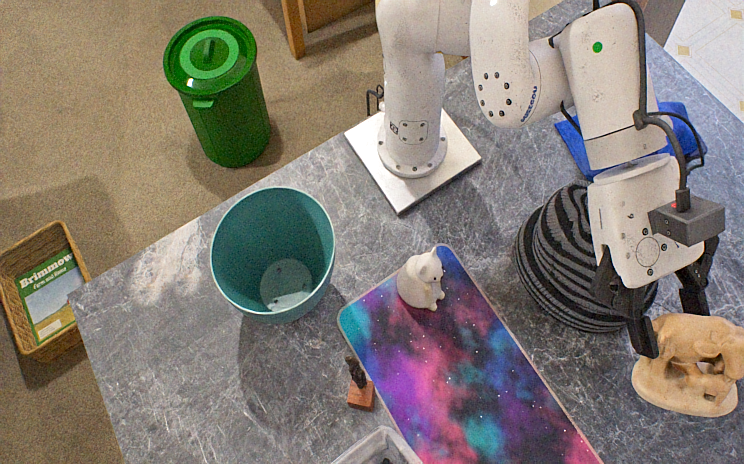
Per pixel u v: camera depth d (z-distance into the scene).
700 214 0.530
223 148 2.064
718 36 2.367
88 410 1.795
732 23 2.395
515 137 1.068
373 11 2.500
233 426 0.859
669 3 1.968
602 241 0.610
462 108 1.102
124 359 0.910
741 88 2.247
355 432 0.849
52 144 2.249
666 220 0.550
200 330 0.927
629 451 0.824
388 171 1.031
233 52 1.901
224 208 1.024
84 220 2.094
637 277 0.593
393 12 0.785
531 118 0.623
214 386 0.886
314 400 0.872
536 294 0.898
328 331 0.918
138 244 2.044
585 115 0.597
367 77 2.340
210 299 0.949
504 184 1.025
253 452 0.842
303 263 0.964
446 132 1.064
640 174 0.587
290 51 2.417
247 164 2.174
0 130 2.288
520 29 0.580
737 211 0.985
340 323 0.921
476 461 0.824
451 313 0.922
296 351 0.906
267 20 2.500
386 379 0.879
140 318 0.939
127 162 2.199
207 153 2.138
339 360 0.897
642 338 0.610
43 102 2.343
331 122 2.248
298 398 0.874
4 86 2.388
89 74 2.400
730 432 0.830
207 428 0.859
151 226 2.074
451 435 0.840
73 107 2.326
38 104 2.339
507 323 0.913
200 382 0.890
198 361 0.905
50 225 1.939
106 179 2.169
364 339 0.908
